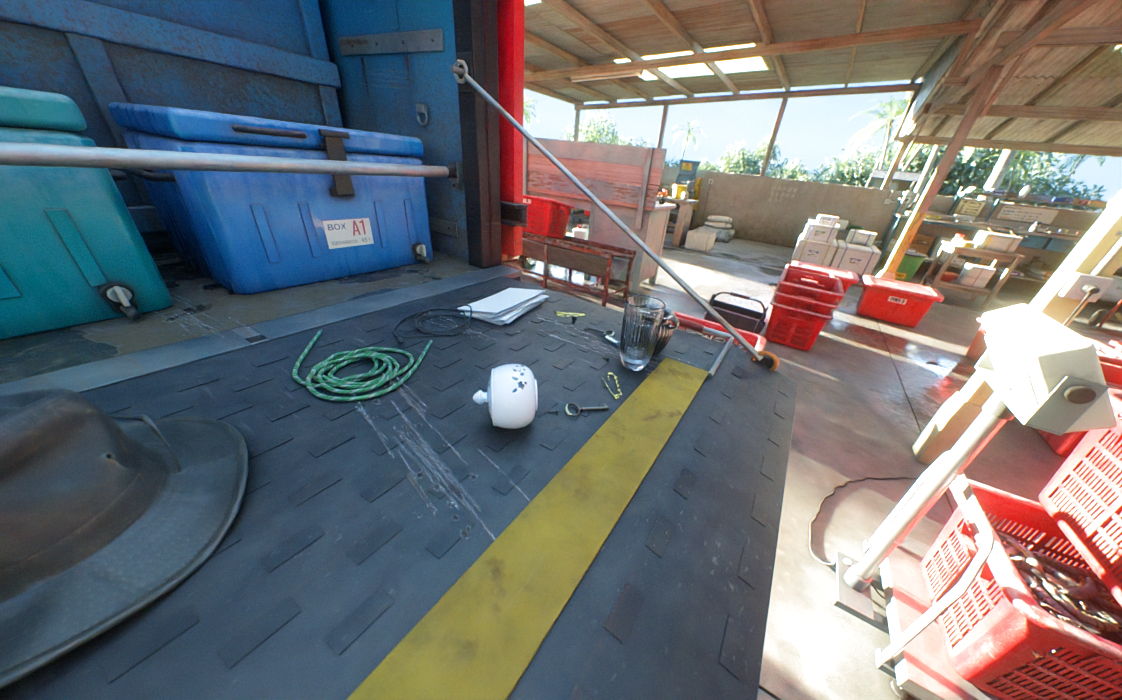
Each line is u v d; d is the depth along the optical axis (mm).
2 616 275
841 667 957
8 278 610
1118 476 775
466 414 576
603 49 5056
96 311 703
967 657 829
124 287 716
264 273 901
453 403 596
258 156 777
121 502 341
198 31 1013
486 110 1081
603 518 425
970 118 3146
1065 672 718
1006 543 952
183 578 327
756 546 463
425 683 280
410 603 333
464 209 1271
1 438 287
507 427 525
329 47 1315
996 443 1937
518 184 1274
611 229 3470
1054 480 910
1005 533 981
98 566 312
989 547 725
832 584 1156
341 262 1046
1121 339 3883
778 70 5240
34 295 638
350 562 359
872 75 5655
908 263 4637
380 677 280
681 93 6856
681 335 940
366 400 582
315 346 712
